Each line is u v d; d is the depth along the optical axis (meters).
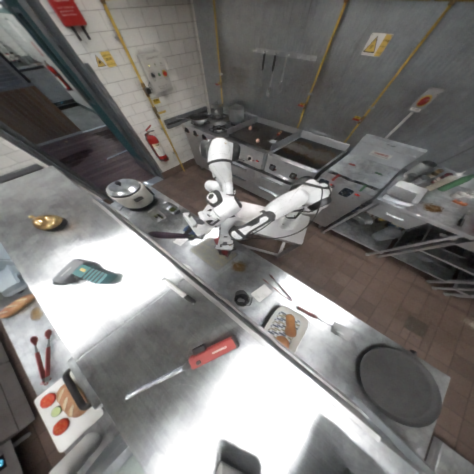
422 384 0.646
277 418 0.271
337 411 0.275
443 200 1.191
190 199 2.380
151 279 0.401
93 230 0.483
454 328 1.469
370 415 0.547
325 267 1.794
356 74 1.129
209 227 0.637
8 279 0.786
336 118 1.410
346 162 1.448
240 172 2.039
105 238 0.468
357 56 1.061
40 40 1.272
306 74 1.291
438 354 1.368
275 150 1.560
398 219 1.226
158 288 0.389
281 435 0.261
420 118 1.117
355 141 1.466
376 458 0.248
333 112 1.388
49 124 3.064
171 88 1.700
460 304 1.577
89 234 0.476
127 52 1.313
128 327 0.345
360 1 0.898
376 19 0.913
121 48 1.308
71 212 0.523
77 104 4.246
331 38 1.047
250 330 0.316
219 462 0.247
